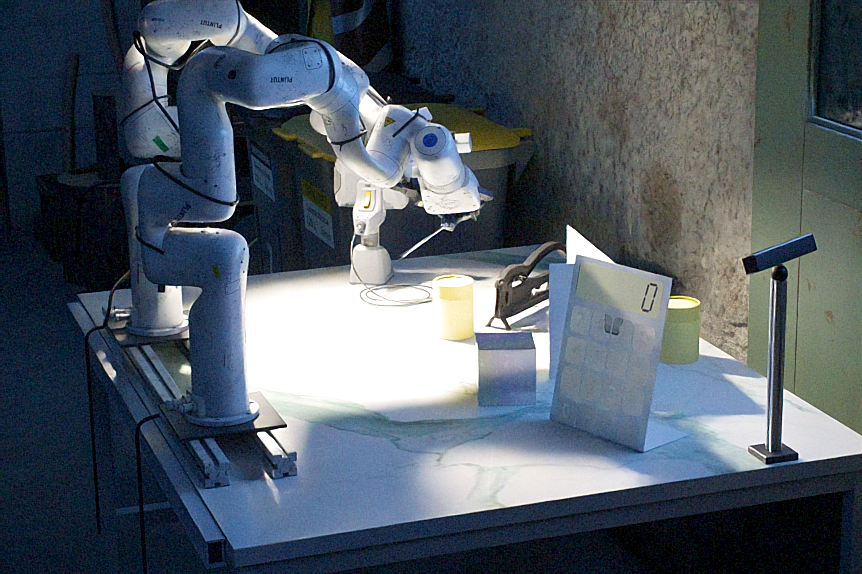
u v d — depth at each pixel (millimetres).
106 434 4089
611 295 3138
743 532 3824
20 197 7388
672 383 3411
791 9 3430
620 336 3121
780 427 3039
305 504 2897
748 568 3821
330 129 3159
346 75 3123
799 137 3450
